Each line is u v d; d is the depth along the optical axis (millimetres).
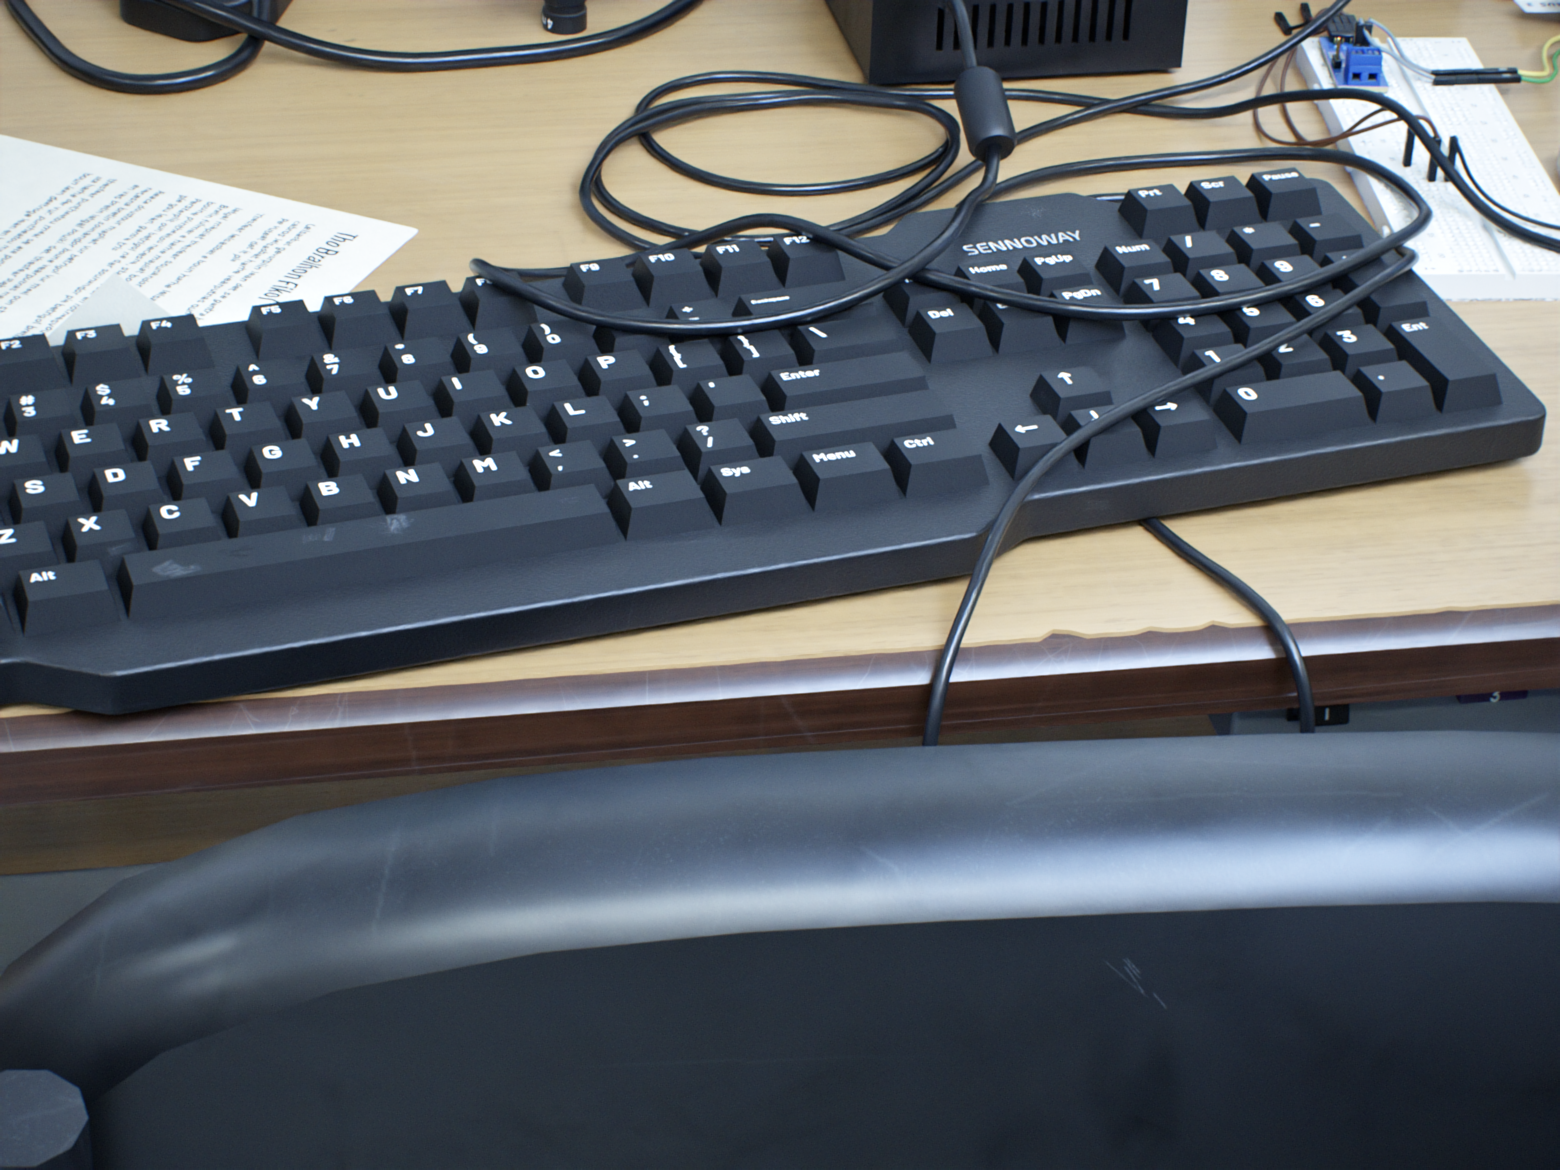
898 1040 612
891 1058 615
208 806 1484
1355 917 605
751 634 834
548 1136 618
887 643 832
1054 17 1098
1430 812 610
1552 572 869
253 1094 604
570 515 832
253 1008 593
